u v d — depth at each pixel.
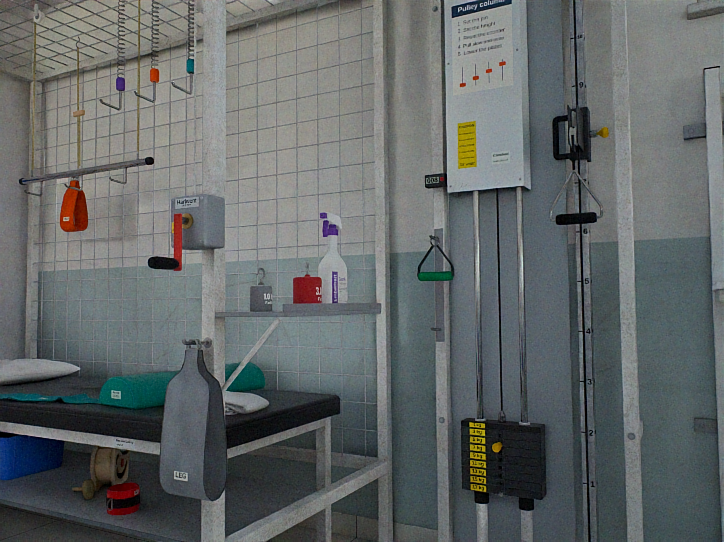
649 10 1.959
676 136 1.908
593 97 2.028
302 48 2.500
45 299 3.311
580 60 1.898
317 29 2.478
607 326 1.979
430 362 2.259
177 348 2.848
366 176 2.417
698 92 1.884
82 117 3.132
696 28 1.894
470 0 2.026
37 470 2.511
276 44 2.571
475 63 2.009
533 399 1.969
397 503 2.297
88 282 3.155
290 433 2.038
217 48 1.495
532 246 1.991
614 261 1.977
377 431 2.271
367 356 2.382
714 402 1.830
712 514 1.821
